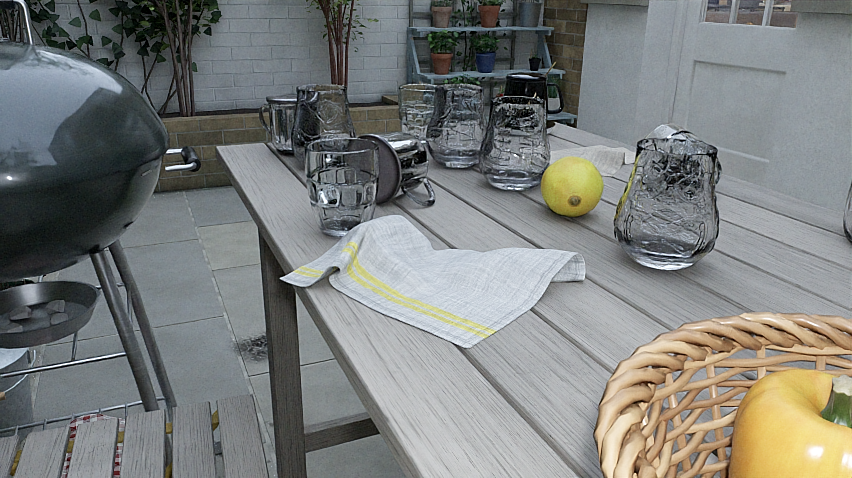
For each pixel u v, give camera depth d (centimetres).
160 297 227.2
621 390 28.6
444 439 41.2
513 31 445.3
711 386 35.1
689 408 34.3
